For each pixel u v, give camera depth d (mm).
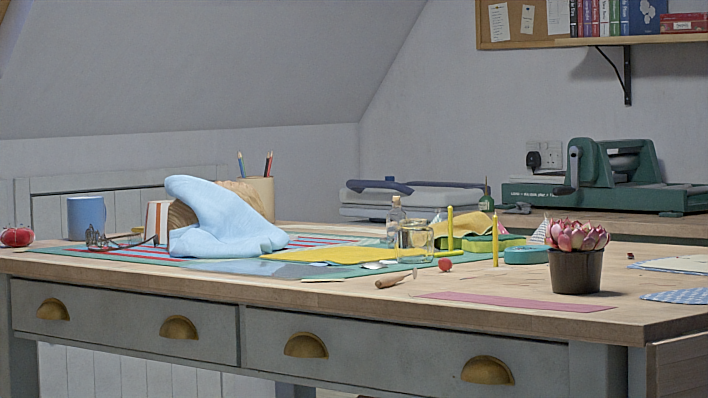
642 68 5203
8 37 4869
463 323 2530
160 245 3544
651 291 2639
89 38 5003
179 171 5536
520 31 5527
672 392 2308
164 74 5311
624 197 4838
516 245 3278
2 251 3535
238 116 5675
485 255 3204
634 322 2315
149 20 5098
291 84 5718
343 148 6053
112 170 5374
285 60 5609
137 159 5439
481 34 5648
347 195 5627
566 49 5410
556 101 5453
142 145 5451
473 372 2539
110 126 5336
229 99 5584
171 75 5333
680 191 4699
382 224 5532
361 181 5480
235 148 5715
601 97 5323
